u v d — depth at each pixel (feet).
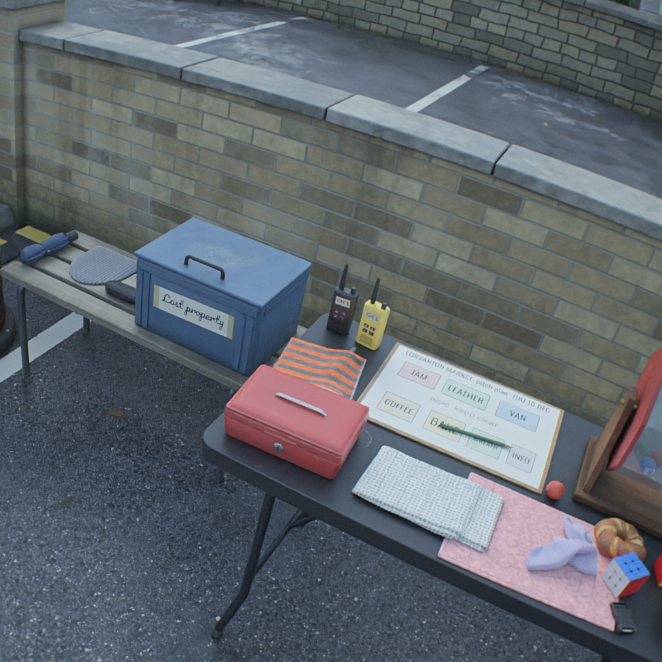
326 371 5.374
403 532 4.239
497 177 7.304
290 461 4.625
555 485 4.501
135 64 9.082
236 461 4.610
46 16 10.206
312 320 9.630
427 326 8.720
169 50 9.396
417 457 4.785
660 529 4.302
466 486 4.499
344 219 8.663
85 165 10.525
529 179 7.117
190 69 8.733
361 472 4.625
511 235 7.602
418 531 4.254
